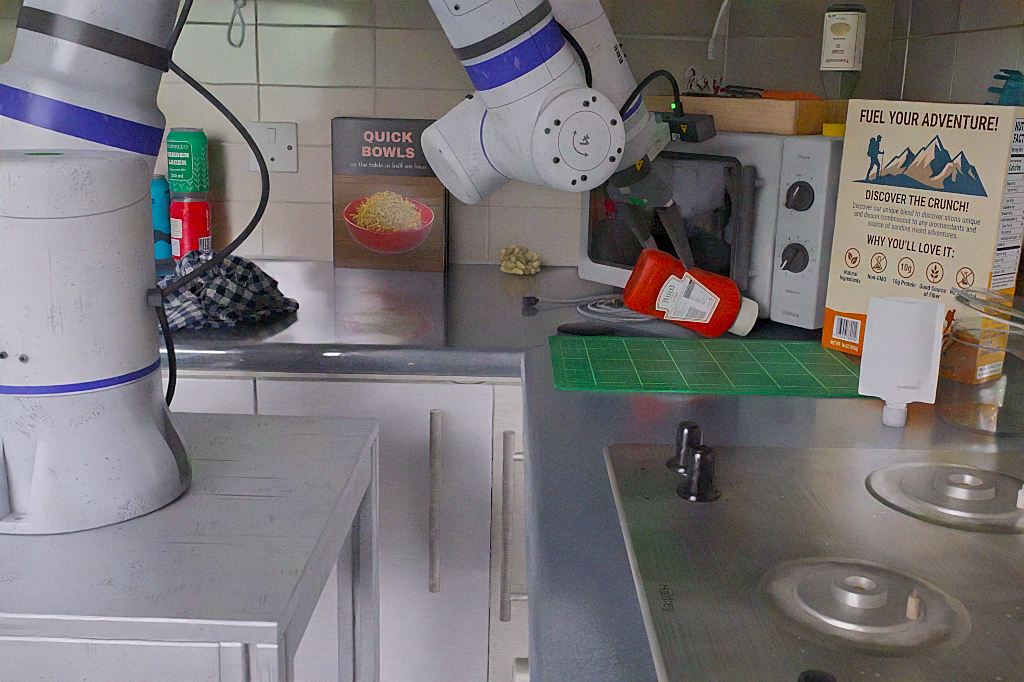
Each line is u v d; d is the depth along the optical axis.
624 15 1.807
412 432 1.345
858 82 1.833
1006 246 1.167
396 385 1.331
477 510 1.370
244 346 1.303
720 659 0.594
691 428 0.861
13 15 1.807
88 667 0.712
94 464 0.834
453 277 1.765
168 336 0.906
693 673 0.579
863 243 1.274
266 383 1.330
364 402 1.336
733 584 0.684
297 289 1.636
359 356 1.301
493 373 1.311
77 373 0.823
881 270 1.259
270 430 1.077
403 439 1.347
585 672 0.594
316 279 1.720
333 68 1.827
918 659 0.599
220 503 0.892
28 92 0.933
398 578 1.392
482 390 1.332
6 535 0.821
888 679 0.578
